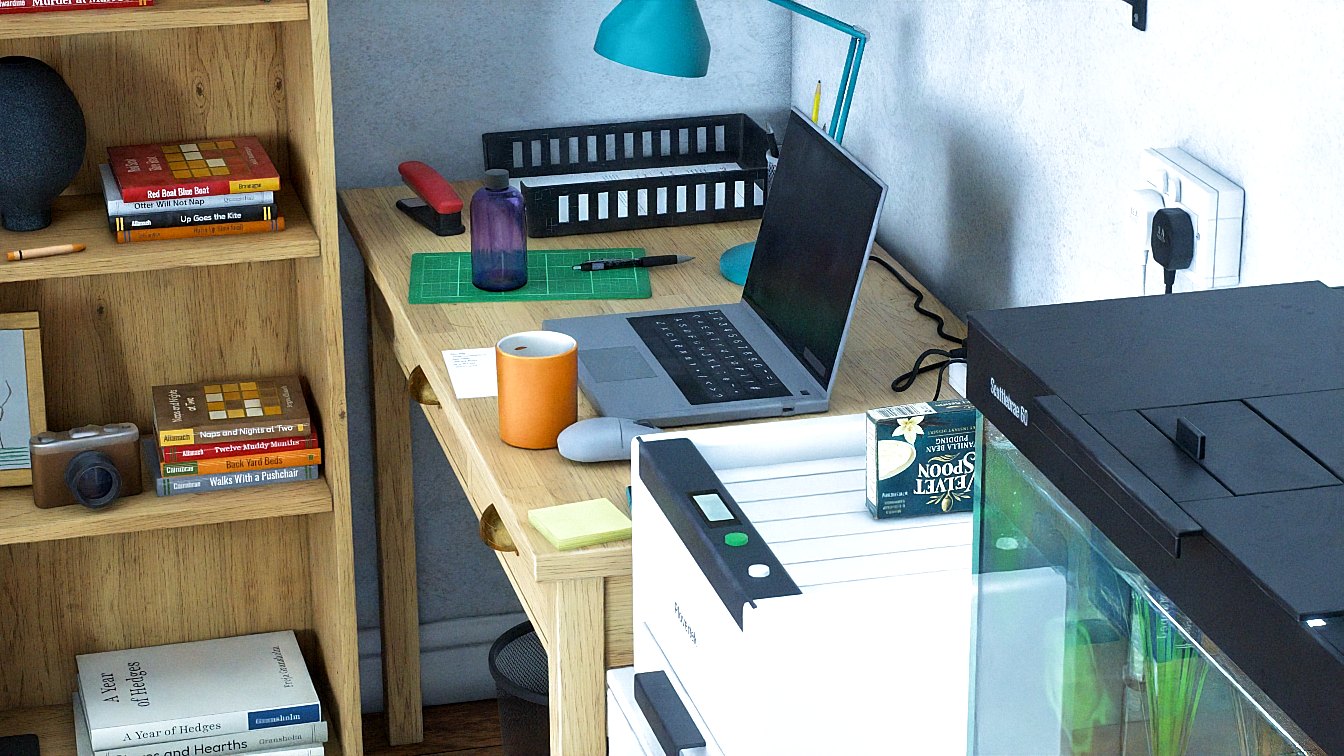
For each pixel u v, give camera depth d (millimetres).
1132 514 1754
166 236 3468
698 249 3486
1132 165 2792
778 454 2597
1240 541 1677
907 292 3330
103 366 3732
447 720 3993
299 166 3599
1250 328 2023
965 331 3202
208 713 3658
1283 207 2485
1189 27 2637
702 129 3869
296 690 3717
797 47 3835
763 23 3842
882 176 3537
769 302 3164
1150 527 1729
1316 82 2404
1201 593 1711
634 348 3114
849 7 3603
